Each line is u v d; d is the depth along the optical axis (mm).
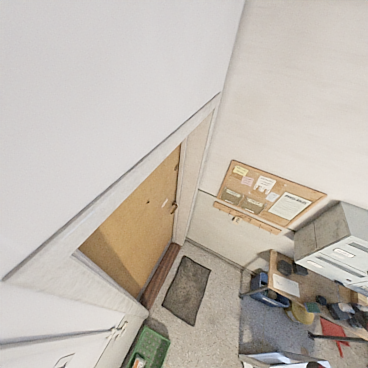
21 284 209
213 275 2060
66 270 273
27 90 149
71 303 348
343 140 763
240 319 1783
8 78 135
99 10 177
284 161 955
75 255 299
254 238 1588
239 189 1242
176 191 1420
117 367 1273
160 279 1955
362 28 542
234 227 1619
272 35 645
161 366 1428
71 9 155
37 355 312
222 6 454
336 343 1733
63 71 169
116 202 330
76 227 256
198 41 407
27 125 159
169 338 1616
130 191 366
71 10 155
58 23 150
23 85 145
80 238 273
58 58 161
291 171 976
